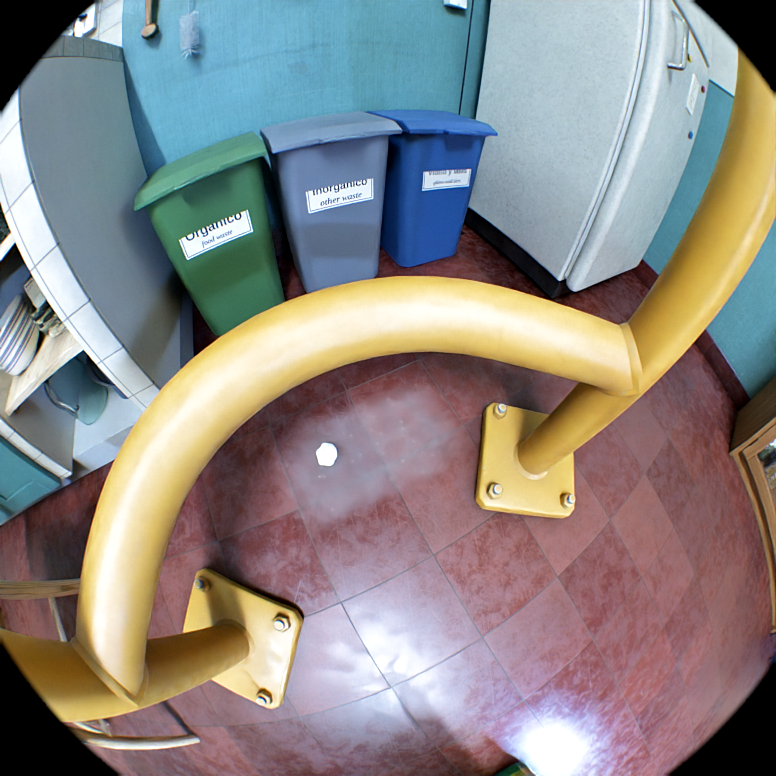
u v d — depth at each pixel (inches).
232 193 19.16
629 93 12.01
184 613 14.73
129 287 15.50
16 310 7.48
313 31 16.47
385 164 24.22
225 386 8.87
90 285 10.10
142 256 18.53
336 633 15.97
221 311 27.46
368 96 26.29
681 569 16.14
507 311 11.00
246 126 22.82
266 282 28.22
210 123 20.14
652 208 24.61
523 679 13.44
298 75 20.63
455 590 18.09
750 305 20.77
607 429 25.54
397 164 26.42
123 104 10.72
